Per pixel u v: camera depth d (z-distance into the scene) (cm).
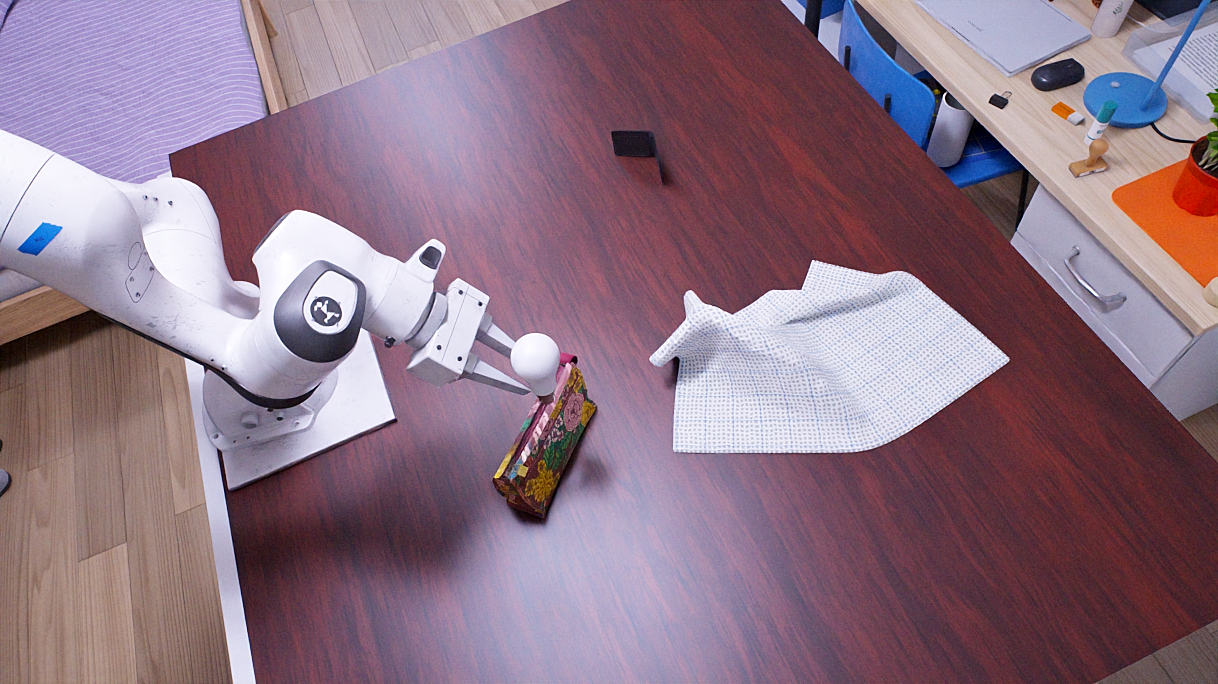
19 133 242.9
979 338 119.5
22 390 253.3
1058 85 163.4
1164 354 148.0
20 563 221.7
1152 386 156.8
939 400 115.2
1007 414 113.1
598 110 155.8
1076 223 155.9
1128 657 95.5
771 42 159.5
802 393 113.2
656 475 115.1
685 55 160.8
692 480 114.0
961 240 129.3
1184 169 142.7
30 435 243.9
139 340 257.8
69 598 214.4
